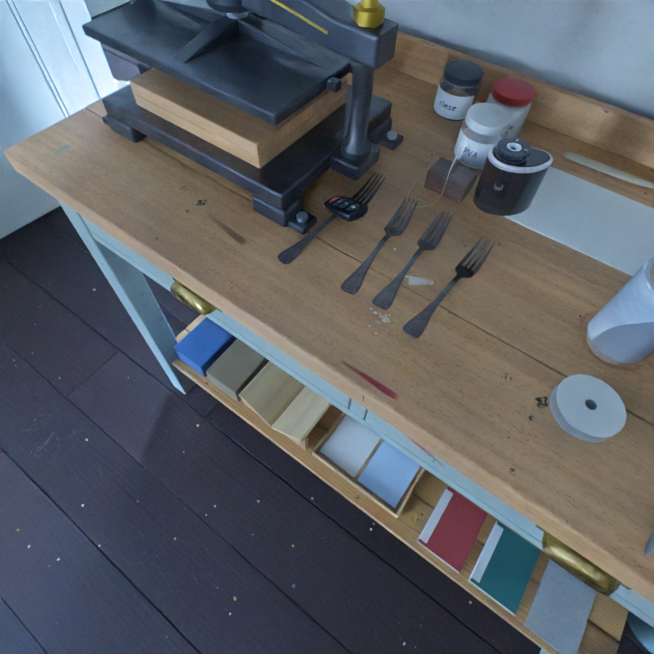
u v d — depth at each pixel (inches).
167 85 24.12
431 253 22.56
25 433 51.79
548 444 17.18
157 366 57.01
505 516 21.10
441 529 39.55
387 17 32.02
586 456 16.96
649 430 17.60
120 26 22.54
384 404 17.96
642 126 25.63
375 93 30.71
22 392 54.61
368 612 42.88
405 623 42.46
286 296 20.84
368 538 46.48
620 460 16.91
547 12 26.16
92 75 66.10
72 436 51.72
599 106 26.28
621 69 25.88
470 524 39.84
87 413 53.30
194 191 24.72
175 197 24.41
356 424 44.76
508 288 21.42
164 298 62.99
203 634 41.62
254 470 50.06
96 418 52.98
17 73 57.97
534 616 36.29
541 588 37.40
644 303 16.19
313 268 21.82
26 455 50.39
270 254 22.26
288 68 20.66
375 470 42.28
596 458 16.93
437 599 43.61
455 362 19.09
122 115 25.48
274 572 44.55
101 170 25.51
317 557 45.39
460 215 24.16
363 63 18.98
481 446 17.08
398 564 45.21
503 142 22.03
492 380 18.66
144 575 44.16
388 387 18.36
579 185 25.72
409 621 42.56
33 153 26.22
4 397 54.19
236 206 24.13
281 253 22.19
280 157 23.15
